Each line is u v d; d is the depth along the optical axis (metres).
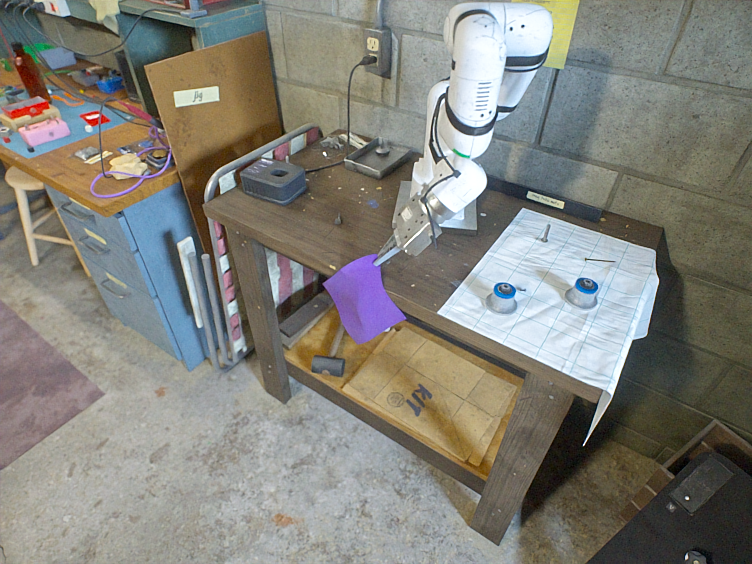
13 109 1.549
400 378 1.419
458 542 1.308
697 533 1.064
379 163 1.294
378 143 1.375
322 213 1.112
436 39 1.149
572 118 1.064
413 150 1.364
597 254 0.997
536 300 0.890
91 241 1.498
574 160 1.115
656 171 1.024
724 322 1.120
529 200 1.150
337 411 1.620
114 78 1.811
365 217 1.100
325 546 1.298
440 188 0.824
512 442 0.997
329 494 1.406
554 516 1.362
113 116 1.628
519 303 0.884
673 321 1.193
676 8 0.856
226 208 1.126
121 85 1.821
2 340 1.850
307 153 1.344
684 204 1.028
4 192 2.690
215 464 1.474
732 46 0.840
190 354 1.706
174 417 1.599
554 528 1.337
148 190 1.295
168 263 1.462
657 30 0.889
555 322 0.847
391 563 1.267
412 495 1.405
